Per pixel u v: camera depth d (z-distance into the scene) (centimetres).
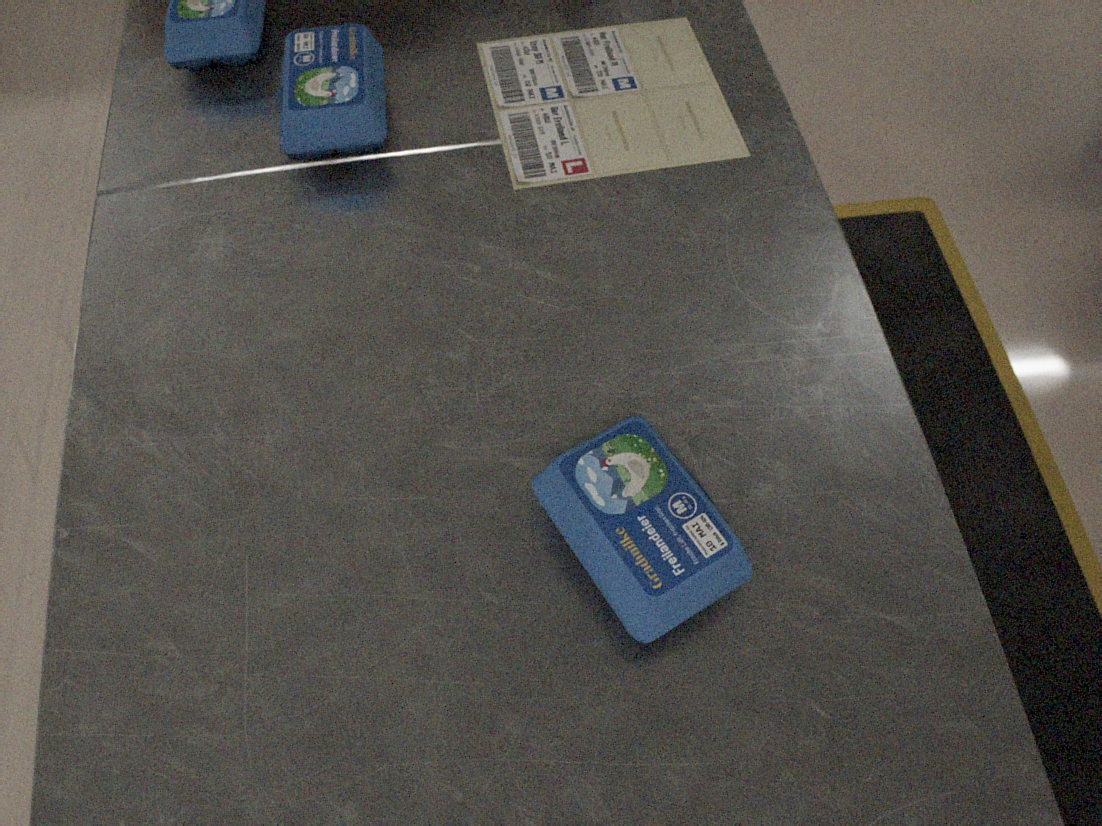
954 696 68.0
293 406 80.7
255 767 65.6
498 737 66.8
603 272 87.9
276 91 100.7
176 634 70.5
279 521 75.3
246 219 91.3
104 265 88.6
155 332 84.6
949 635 70.4
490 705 68.0
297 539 74.5
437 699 68.2
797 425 79.7
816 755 66.0
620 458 70.3
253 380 82.0
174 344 83.9
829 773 65.4
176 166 95.1
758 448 78.6
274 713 67.6
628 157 95.1
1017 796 64.2
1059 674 146.7
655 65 102.3
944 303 184.3
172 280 87.6
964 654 69.6
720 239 89.9
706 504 68.4
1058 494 163.5
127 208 92.3
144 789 64.7
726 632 70.7
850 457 78.1
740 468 77.7
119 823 63.5
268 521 75.3
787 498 76.3
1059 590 154.0
